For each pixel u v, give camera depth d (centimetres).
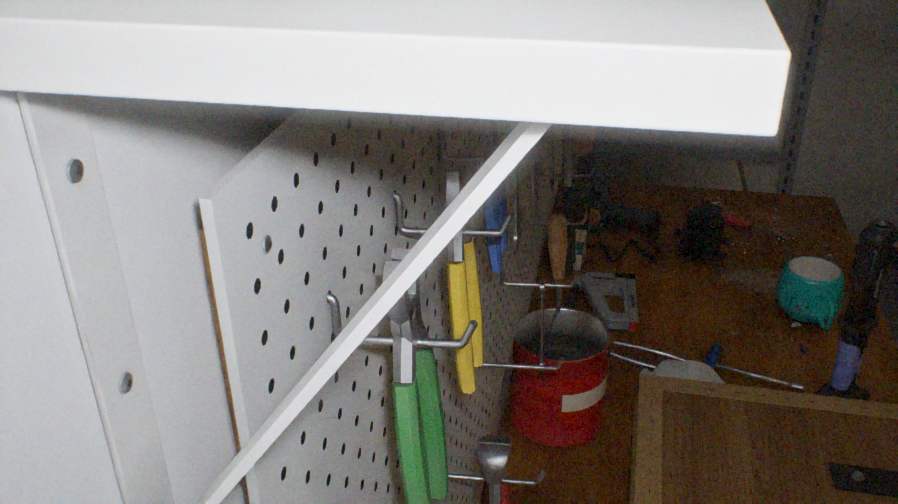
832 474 117.4
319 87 20.1
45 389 26.6
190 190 34.4
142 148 30.7
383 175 52.3
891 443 123.3
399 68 19.5
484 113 19.6
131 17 20.8
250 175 33.7
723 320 170.9
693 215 187.9
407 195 58.5
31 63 21.4
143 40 20.5
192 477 36.7
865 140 338.4
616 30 19.2
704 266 190.1
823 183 349.8
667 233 204.3
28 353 25.6
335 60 19.7
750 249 196.8
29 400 25.9
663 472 118.3
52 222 25.8
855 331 135.8
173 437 34.8
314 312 42.3
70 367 27.7
